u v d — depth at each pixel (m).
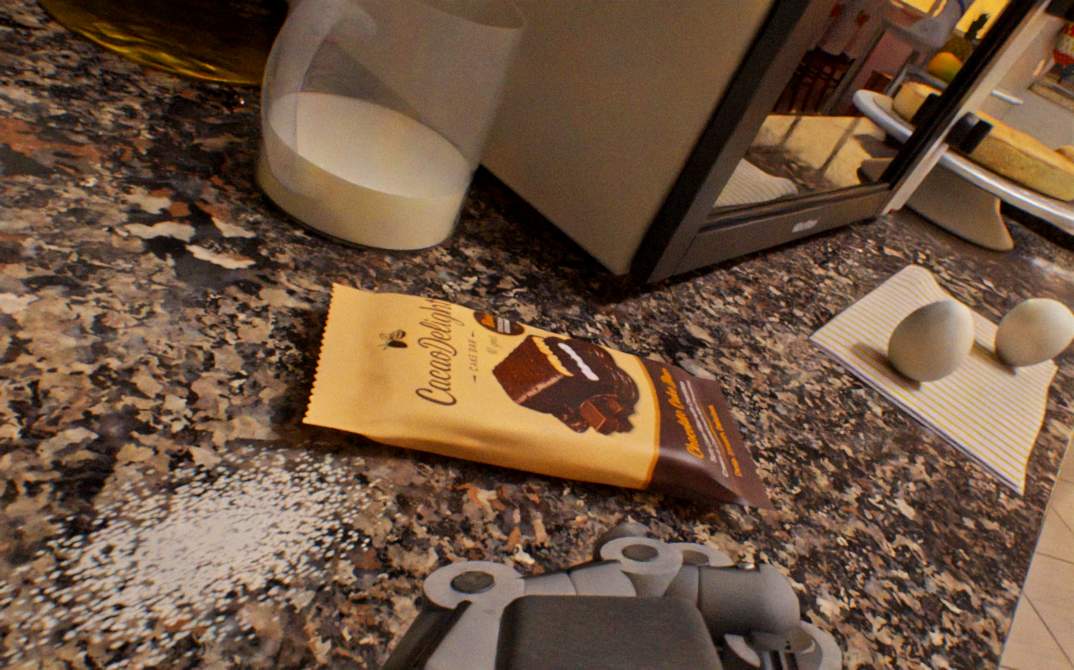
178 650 0.180
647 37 0.350
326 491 0.231
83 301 0.253
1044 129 3.238
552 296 0.382
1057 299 0.809
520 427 0.256
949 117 0.637
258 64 0.446
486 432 0.251
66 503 0.197
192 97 0.389
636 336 0.385
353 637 0.199
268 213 0.336
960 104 0.633
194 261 0.290
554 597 0.052
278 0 0.553
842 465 0.369
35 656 0.169
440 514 0.242
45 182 0.292
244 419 0.240
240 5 0.514
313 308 0.297
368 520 0.229
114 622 0.180
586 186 0.389
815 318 0.502
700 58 0.337
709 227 0.409
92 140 0.325
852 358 0.468
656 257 0.377
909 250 0.732
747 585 0.116
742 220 0.441
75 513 0.196
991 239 0.866
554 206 0.404
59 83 0.349
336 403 0.242
